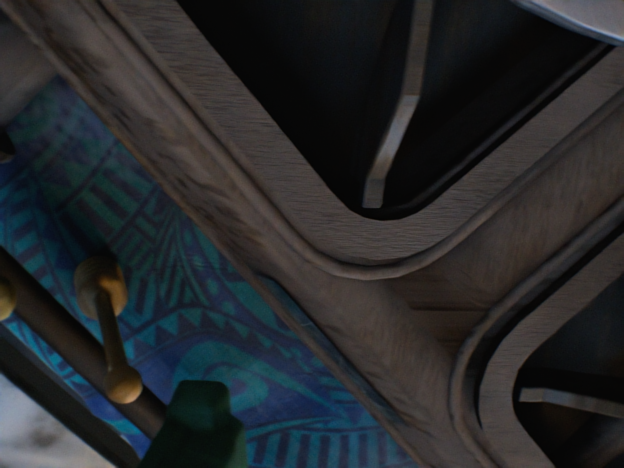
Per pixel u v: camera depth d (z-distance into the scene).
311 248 0.286
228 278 0.409
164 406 0.351
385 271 0.295
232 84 0.259
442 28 0.365
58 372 0.405
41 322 0.321
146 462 0.239
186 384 0.262
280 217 0.280
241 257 0.313
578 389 0.323
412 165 0.315
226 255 0.316
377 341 0.305
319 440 0.449
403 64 0.254
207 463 0.241
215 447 0.247
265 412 0.436
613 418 0.404
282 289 0.303
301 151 0.365
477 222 0.299
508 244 0.307
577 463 0.405
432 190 0.293
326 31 0.353
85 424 0.576
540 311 0.311
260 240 0.286
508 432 0.324
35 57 0.286
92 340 0.333
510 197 0.300
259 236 0.284
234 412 0.431
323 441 0.449
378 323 0.303
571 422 0.445
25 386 0.535
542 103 0.291
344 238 0.283
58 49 0.273
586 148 0.303
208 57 0.255
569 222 0.311
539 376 0.330
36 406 0.535
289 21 0.347
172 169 0.287
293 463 0.448
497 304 0.312
